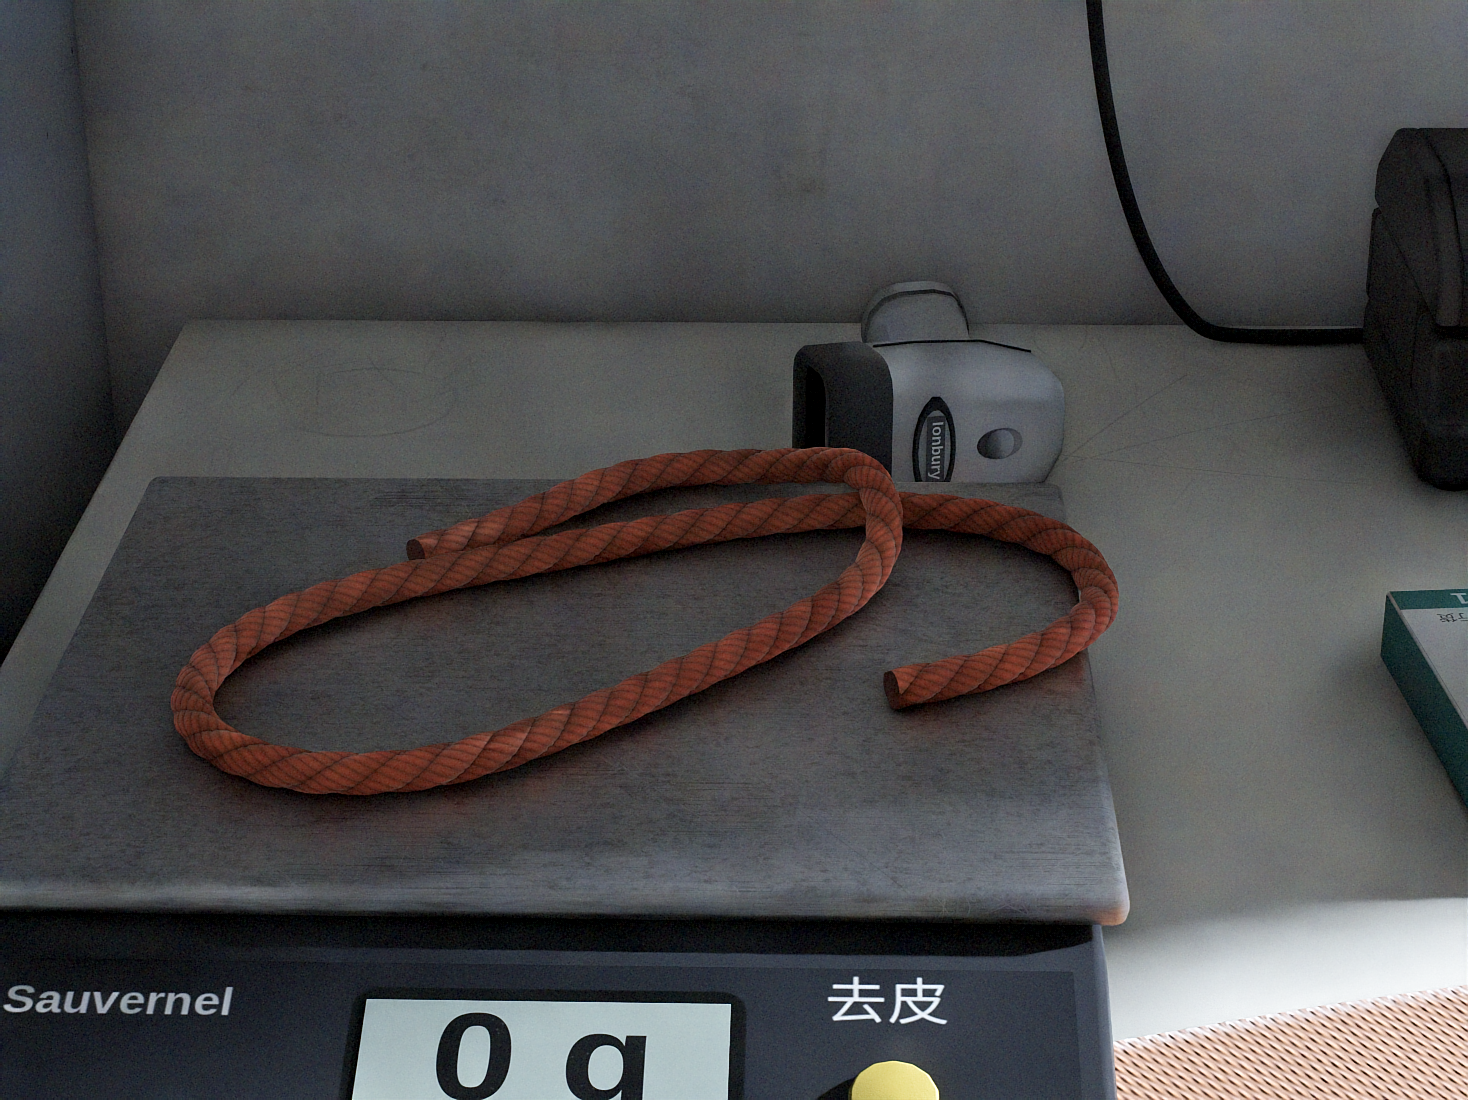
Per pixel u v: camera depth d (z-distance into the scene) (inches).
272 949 30.11
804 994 29.56
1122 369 48.61
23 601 46.07
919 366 42.09
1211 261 50.23
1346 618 40.54
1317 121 49.15
